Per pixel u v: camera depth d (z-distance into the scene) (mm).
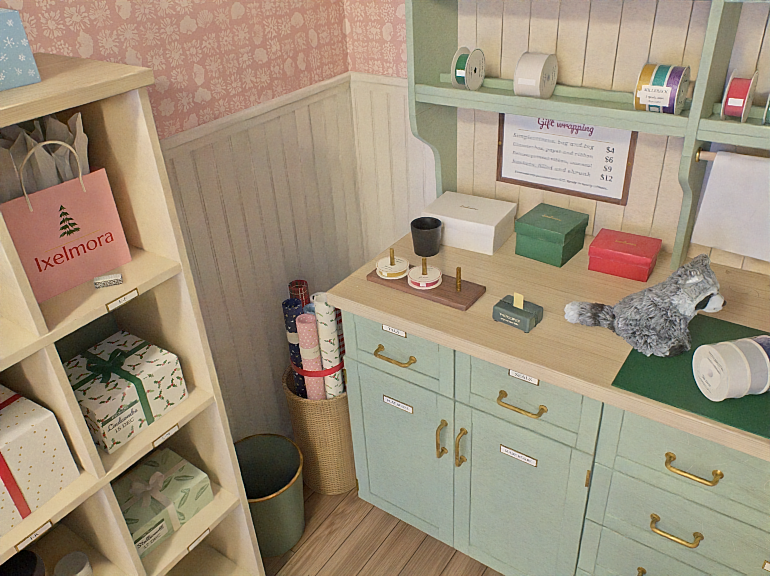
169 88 1567
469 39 1804
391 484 1969
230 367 2009
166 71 1548
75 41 1350
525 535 1714
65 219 1180
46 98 981
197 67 1618
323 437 2095
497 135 1894
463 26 1797
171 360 1407
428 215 1838
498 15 1726
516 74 1551
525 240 1754
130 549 1399
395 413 1793
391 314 1571
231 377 2025
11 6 1233
